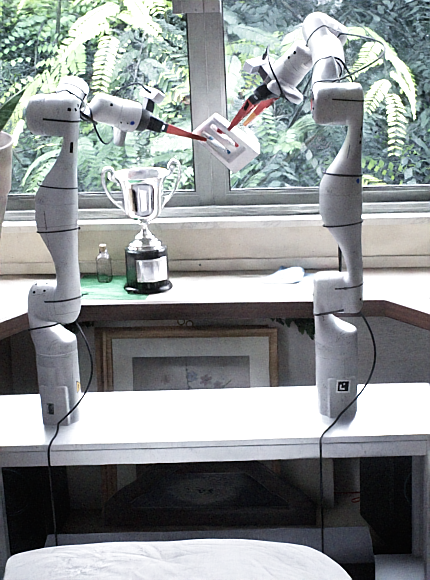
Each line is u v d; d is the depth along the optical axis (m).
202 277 3.638
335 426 3.040
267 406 3.169
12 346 3.766
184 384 3.700
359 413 3.105
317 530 3.312
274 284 3.550
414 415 3.080
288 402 3.188
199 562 2.454
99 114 3.300
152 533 3.333
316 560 2.614
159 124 3.343
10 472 3.517
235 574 2.411
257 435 3.010
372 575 3.156
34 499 3.529
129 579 2.390
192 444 3.002
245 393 3.254
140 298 3.479
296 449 3.002
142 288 3.513
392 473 3.440
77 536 3.334
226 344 3.678
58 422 3.087
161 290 3.516
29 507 3.538
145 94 3.373
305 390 3.256
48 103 2.947
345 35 3.186
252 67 3.293
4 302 3.498
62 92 3.130
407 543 3.500
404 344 3.731
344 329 3.047
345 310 3.020
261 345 3.670
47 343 3.057
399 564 3.335
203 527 3.699
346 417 3.086
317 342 3.066
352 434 2.993
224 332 3.666
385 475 3.490
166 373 3.701
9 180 3.273
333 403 3.076
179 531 3.338
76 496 3.829
